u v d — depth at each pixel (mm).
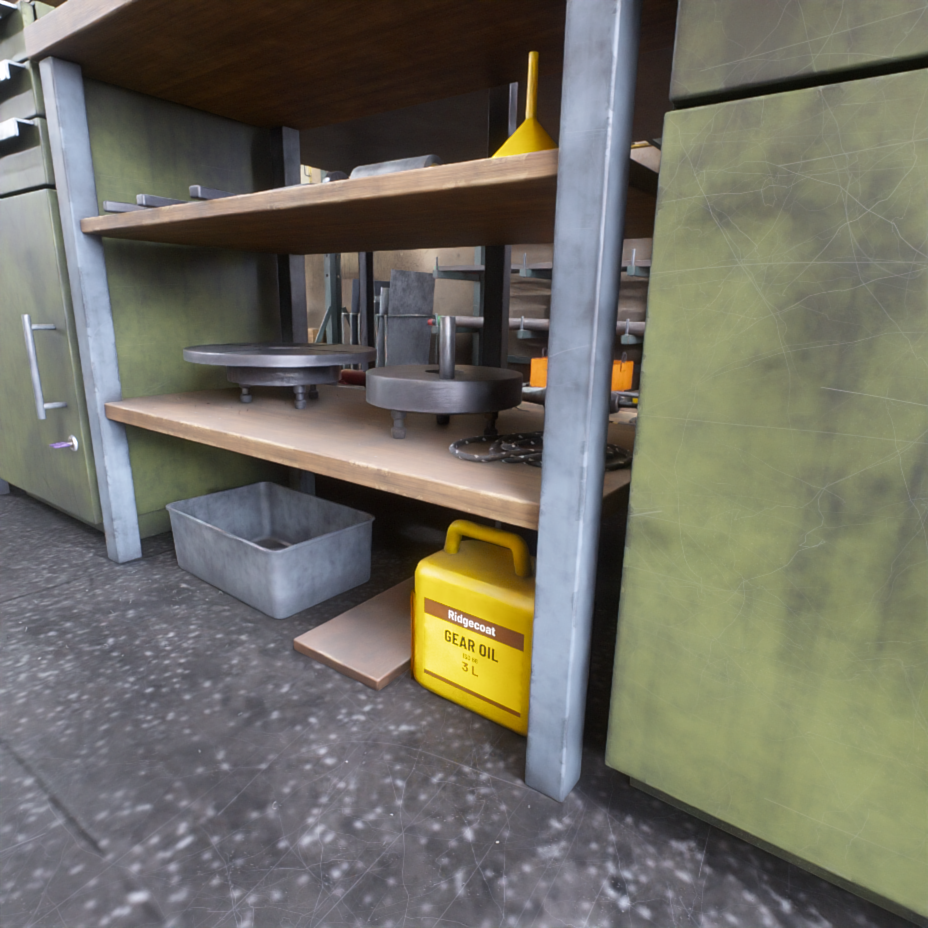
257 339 1248
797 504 391
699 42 375
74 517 1230
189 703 671
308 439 733
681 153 391
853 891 466
